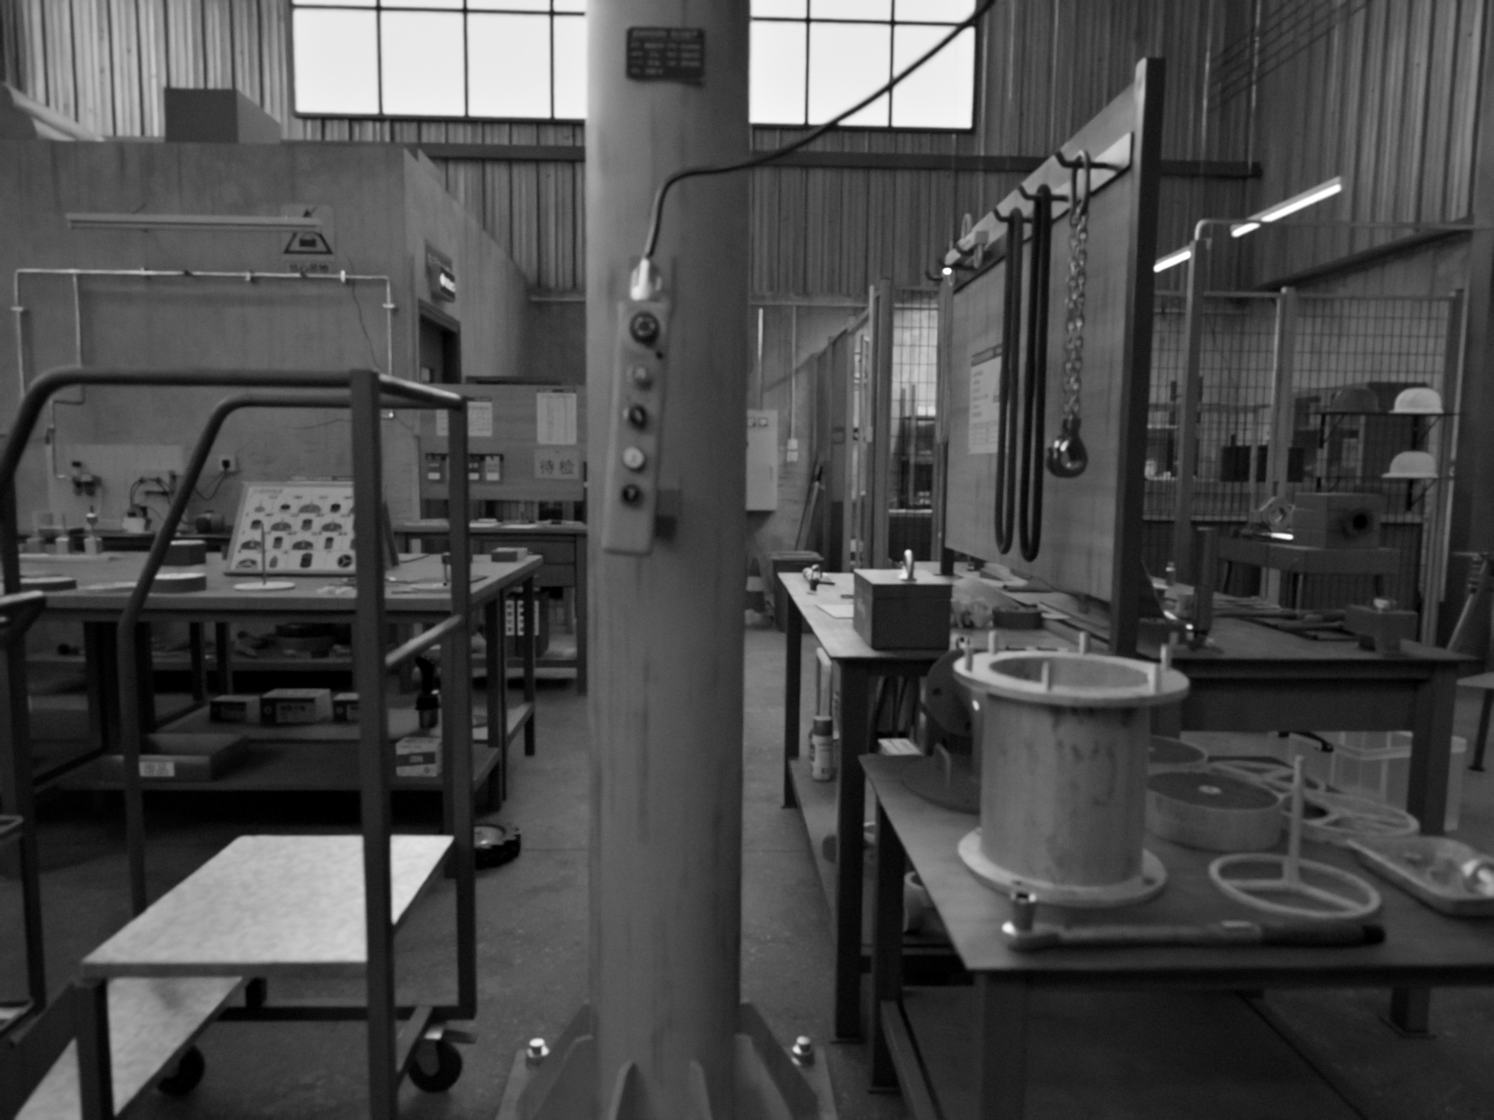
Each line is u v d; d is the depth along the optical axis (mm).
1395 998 2078
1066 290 2228
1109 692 1206
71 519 5128
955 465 3222
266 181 5254
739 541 1488
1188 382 5120
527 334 8852
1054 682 1436
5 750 2690
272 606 2646
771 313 8947
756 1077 1557
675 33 1343
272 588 2749
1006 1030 1113
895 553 5670
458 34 8665
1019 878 1268
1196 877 1319
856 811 1962
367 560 1279
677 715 1441
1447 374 5592
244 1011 1819
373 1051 1345
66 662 4821
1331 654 1977
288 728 3498
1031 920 1113
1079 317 1980
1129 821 1261
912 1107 1541
